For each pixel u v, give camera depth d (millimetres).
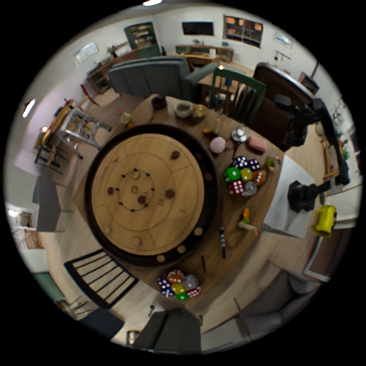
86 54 797
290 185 489
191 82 912
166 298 835
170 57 757
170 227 387
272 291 412
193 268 355
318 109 81
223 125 509
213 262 354
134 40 1349
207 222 395
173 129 498
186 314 579
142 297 843
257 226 371
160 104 543
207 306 741
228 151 469
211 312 686
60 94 1114
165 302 810
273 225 457
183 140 485
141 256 378
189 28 1219
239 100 932
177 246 381
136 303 799
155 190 430
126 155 489
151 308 717
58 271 869
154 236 383
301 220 421
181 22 977
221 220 398
